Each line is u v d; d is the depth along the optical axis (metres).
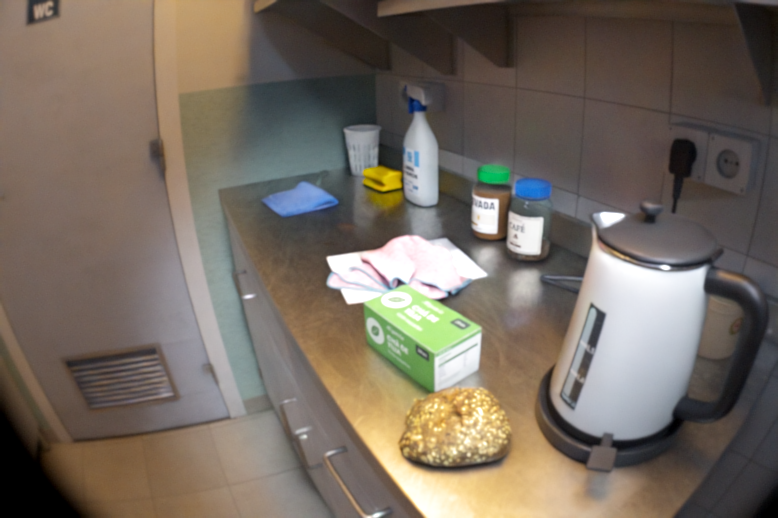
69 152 0.942
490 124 0.994
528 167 0.913
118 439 1.120
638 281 0.315
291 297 0.666
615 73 0.690
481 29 0.854
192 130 1.152
